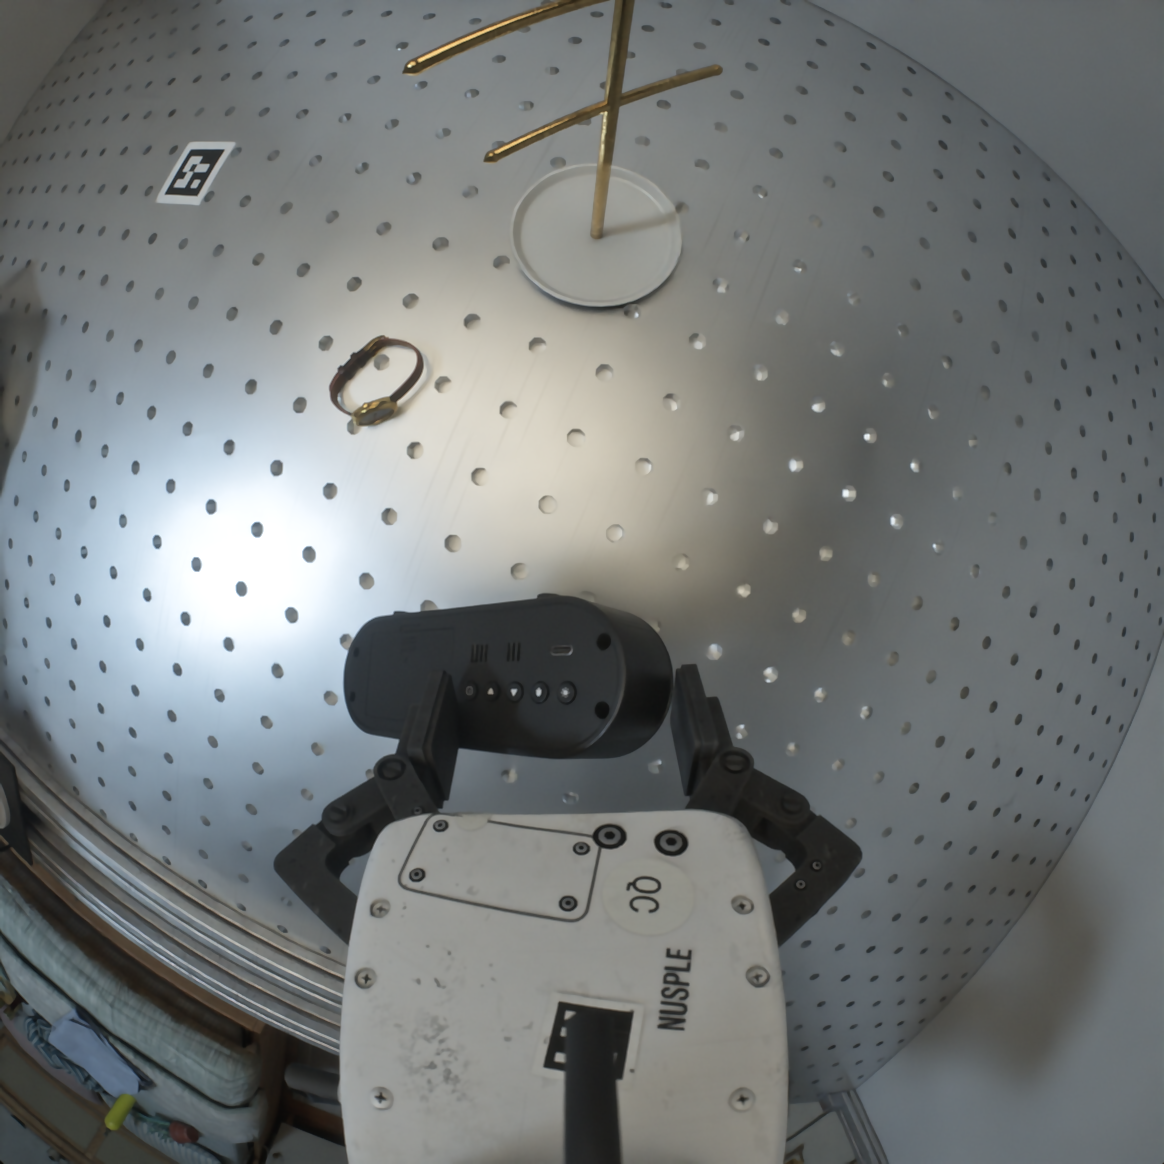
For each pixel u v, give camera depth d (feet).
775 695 1.247
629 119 1.037
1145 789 1.144
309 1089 0.222
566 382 1.134
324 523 1.158
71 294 1.015
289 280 1.070
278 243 1.052
